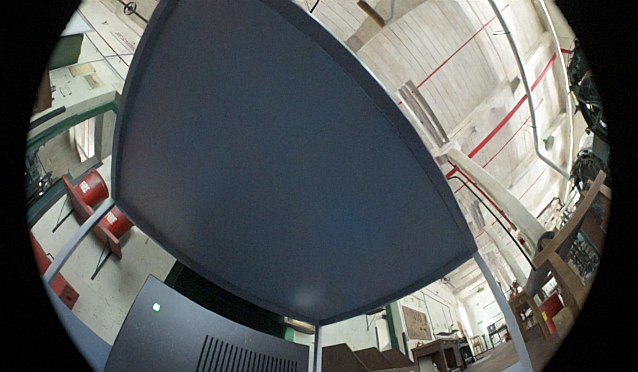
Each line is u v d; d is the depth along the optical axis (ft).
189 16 0.913
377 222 1.845
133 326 0.439
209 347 0.667
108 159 3.541
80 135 9.582
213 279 2.477
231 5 0.913
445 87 10.303
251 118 1.364
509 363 1.996
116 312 1.844
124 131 1.349
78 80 2.799
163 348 0.482
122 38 5.756
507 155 12.288
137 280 2.763
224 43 1.065
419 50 9.298
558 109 8.647
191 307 0.766
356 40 8.379
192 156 1.534
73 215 1.955
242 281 2.590
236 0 0.896
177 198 1.801
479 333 19.910
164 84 1.184
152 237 2.082
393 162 1.511
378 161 1.512
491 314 20.599
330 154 1.498
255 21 0.995
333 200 1.720
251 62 1.151
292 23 0.942
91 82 3.446
